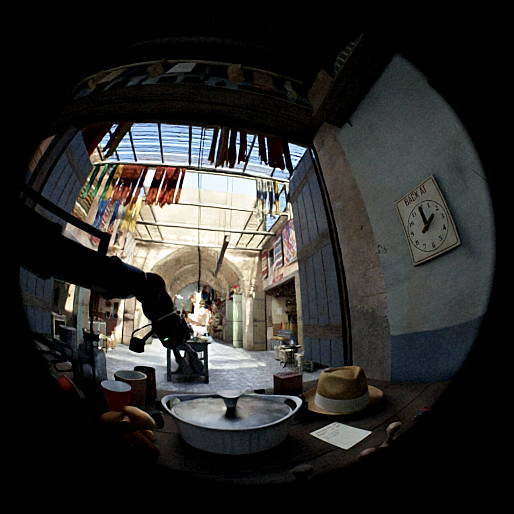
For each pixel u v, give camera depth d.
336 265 0.969
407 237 0.540
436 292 0.408
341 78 0.630
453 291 0.345
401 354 0.482
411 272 0.520
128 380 0.355
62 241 0.181
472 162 0.247
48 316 0.714
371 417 0.286
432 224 0.439
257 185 3.444
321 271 1.100
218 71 0.934
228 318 9.960
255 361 4.768
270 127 1.172
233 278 10.880
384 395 0.385
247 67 0.862
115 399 0.254
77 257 0.205
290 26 0.594
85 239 3.343
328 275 1.024
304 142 1.250
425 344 0.399
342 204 0.943
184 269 12.659
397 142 0.562
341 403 0.377
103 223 4.075
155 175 2.970
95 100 0.709
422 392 0.281
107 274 0.256
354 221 0.850
